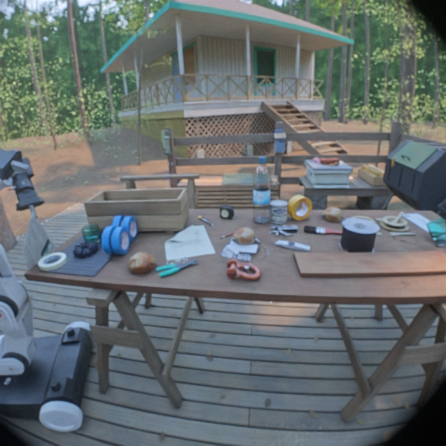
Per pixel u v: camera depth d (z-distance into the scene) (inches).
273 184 124.34
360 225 41.03
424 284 30.85
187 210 55.68
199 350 59.72
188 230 50.20
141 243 47.55
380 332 59.18
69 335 54.41
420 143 74.93
